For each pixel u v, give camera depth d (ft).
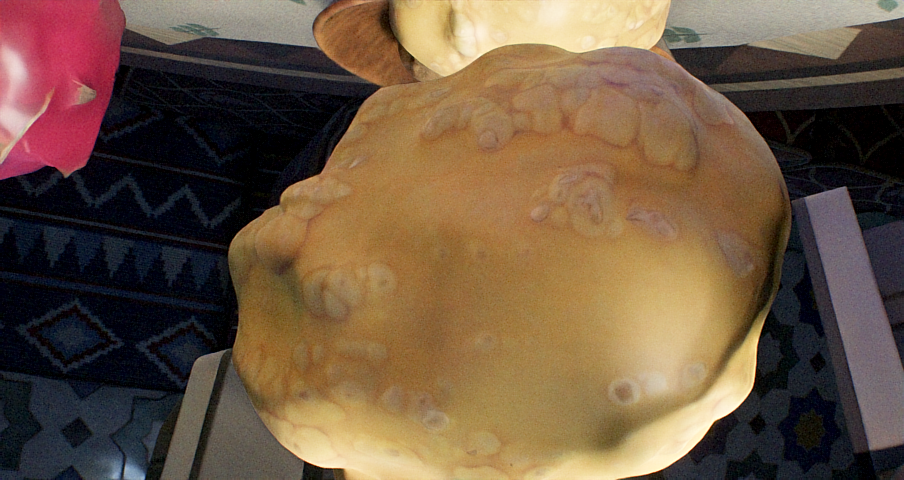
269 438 0.470
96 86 1.065
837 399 6.148
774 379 5.947
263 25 1.356
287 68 1.588
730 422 5.801
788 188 3.804
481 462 0.354
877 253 0.358
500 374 0.335
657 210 0.334
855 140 3.444
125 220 4.124
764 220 0.364
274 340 0.400
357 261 0.360
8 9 0.942
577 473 0.365
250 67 1.614
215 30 1.411
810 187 3.712
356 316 0.359
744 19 1.074
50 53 0.985
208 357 0.465
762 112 3.276
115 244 4.104
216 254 4.279
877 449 0.294
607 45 0.667
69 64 1.007
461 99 0.383
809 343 6.070
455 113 0.366
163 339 4.167
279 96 3.469
